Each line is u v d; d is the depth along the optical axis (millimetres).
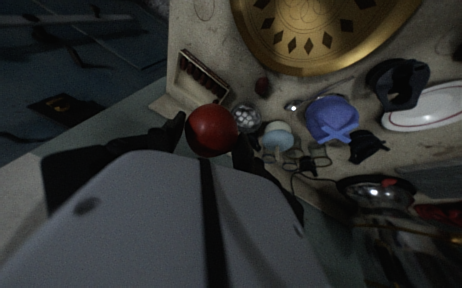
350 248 503
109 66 507
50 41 438
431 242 267
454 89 197
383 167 364
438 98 214
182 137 396
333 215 539
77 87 408
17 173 209
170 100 433
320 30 202
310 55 229
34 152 230
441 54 182
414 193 373
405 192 355
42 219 198
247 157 105
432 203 405
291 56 240
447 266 240
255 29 228
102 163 59
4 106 306
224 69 307
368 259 316
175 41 296
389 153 325
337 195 563
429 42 177
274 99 321
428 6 158
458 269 234
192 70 322
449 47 175
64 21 449
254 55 247
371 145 279
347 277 422
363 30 187
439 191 346
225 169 65
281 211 55
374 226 330
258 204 52
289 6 194
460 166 278
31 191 207
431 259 251
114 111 337
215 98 380
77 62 436
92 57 491
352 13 179
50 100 327
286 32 217
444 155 283
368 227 340
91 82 438
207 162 63
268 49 244
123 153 65
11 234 179
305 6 189
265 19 214
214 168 62
